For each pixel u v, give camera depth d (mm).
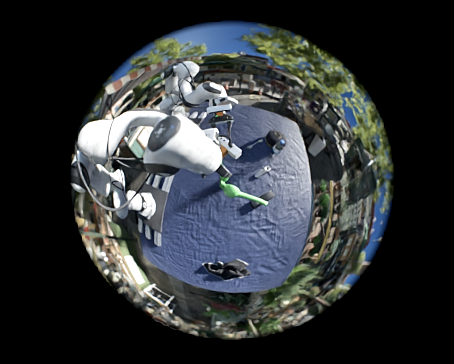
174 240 505
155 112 147
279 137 729
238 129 836
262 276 431
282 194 662
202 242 526
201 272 430
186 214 579
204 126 832
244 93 2908
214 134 258
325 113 1983
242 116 915
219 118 386
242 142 785
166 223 540
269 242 545
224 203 622
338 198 669
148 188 562
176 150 134
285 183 691
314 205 993
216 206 612
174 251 471
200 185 649
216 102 344
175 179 650
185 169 680
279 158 761
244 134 818
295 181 703
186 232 538
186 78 222
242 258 501
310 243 803
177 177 656
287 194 664
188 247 502
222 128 830
